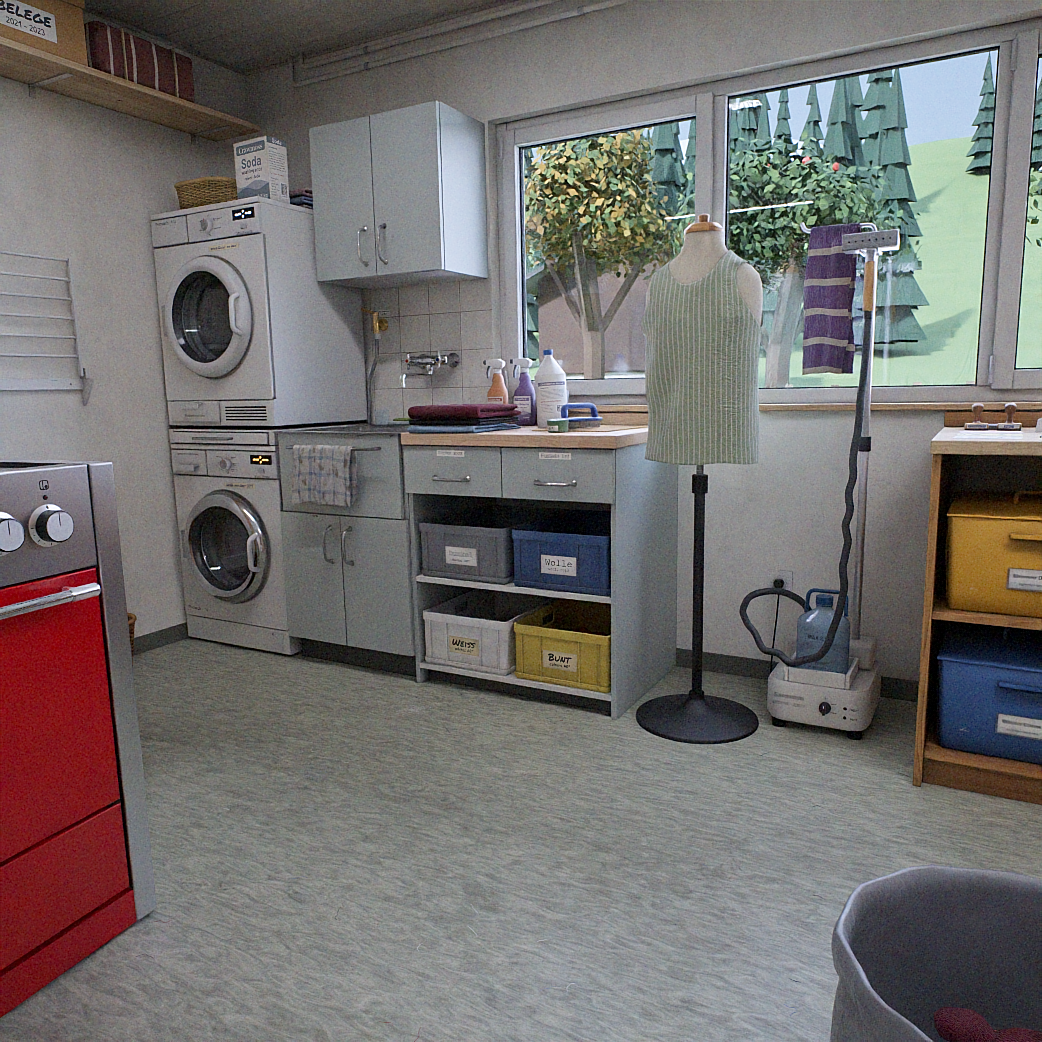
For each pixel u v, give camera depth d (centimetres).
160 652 342.5
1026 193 241.5
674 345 236.4
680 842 192.6
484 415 274.2
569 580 265.3
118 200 321.6
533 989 146.5
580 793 216.7
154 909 171.5
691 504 301.2
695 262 235.8
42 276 294.7
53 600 140.2
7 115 284.1
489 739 251.2
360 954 156.5
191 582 352.8
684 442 239.3
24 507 140.7
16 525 136.4
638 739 249.1
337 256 321.5
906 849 187.9
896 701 274.5
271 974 151.6
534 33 302.8
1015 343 248.5
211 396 329.8
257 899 174.2
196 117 326.9
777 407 278.4
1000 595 203.9
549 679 274.0
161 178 337.4
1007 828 195.8
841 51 257.7
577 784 221.7
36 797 145.3
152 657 336.2
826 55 260.6
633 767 230.9
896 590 271.9
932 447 201.1
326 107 352.4
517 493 266.2
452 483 277.8
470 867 184.2
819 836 194.0
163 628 351.6
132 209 327.0
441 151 294.7
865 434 255.3
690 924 163.3
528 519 325.3
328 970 152.4
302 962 154.7
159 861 189.1
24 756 142.9
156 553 346.3
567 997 144.4
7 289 287.7
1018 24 238.0
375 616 303.1
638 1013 140.4
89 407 316.6
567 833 197.5
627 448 257.5
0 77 281.4
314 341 331.6
